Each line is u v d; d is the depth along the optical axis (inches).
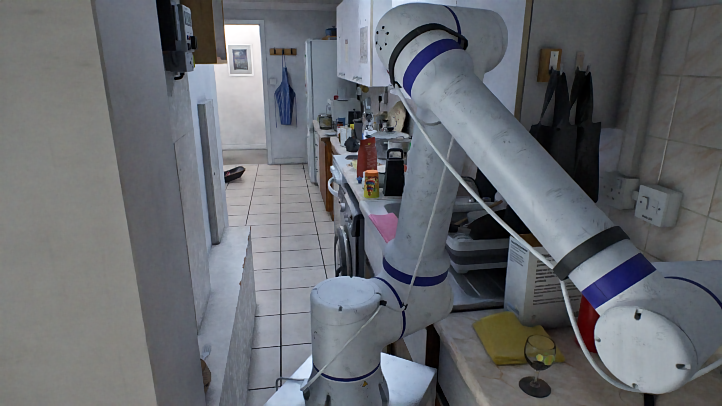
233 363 69.98
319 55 211.67
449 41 27.67
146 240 30.29
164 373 32.95
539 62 47.47
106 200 26.66
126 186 27.01
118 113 26.28
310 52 210.65
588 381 38.77
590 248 21.57
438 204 37.39
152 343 30.51
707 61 39.79
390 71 29.59
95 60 24.36
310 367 46.60
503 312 46.76
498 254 56.34
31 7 23.14
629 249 21.44
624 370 20.16
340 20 183.02
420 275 39.52
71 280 27.74
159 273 32.92
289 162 278.08
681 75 42.47
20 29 23.35
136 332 29.49
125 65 27.86
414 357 55.25
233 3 245.80
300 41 258.61
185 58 56.21
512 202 24.58
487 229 53.34
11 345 28.34
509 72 49.46
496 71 52.44
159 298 32.62
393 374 45.61
